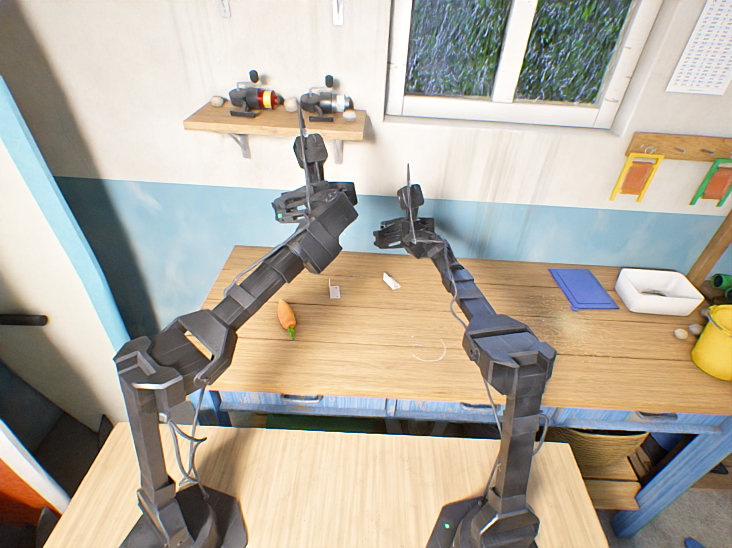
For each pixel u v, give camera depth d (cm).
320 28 100.3
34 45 103.8
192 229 137.7
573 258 142.3
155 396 46.4
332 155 120.6
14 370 143.0
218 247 142.1
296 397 107.9
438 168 122.5
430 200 129.2
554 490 80.9
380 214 132.7
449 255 74.8
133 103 112.3
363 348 105.4
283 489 78.1
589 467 153.7
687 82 105.9
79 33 101.9
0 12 99.4
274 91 104.8
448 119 120.1
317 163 63.6
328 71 106.3
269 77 107.5
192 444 56.5
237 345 103.7
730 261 141.9
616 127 118.3
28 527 131.4
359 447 85.8
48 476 111.5
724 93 108.0
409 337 109.4
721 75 104.7
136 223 136.6
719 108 110.3
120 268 148.8
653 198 127.4
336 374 98.1
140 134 117.7
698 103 109.6
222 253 143.7
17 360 137.7
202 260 145.8
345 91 109.3
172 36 102.0
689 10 96.6
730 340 96.9
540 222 133.5
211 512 67.9
